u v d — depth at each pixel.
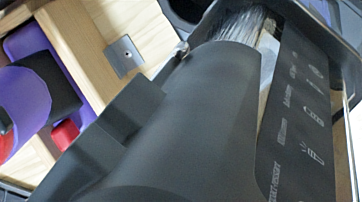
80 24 0.545
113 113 0.097
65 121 0.521
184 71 0.126
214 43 0.144
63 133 0.511
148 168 0.081
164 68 0.132
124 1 0.563
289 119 0.138
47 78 0.498
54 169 0.082
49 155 0.544
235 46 0.142
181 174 0.080
